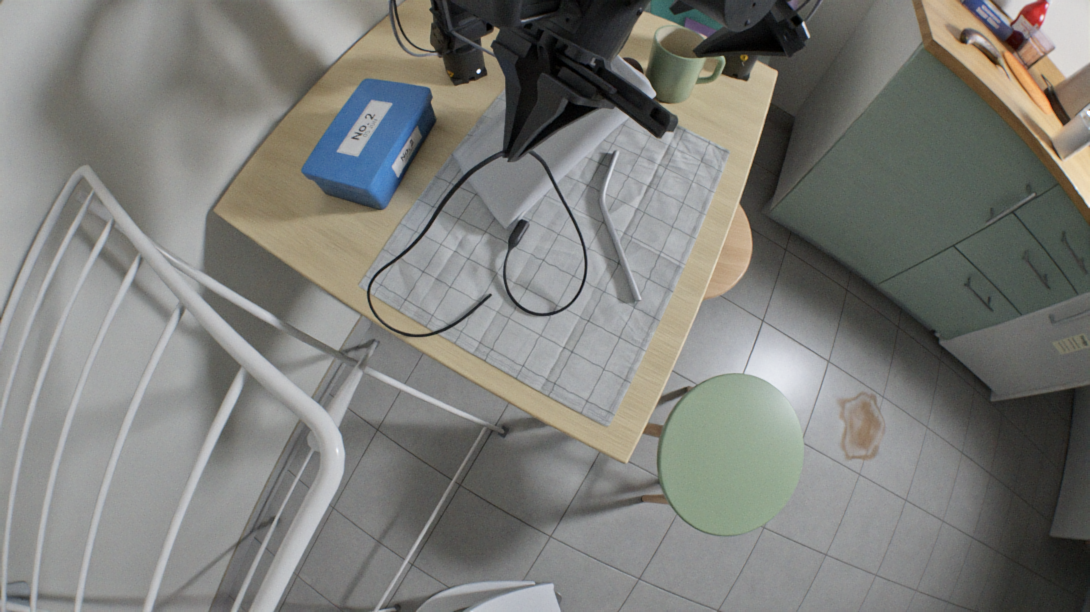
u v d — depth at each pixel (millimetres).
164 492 596
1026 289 646
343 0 518
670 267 462
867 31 776
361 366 503
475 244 471
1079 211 382
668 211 483
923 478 1018
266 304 742
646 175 497
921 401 1101
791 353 1169
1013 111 389
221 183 510
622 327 442
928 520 968
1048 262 535
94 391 391
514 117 259
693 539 1019
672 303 450
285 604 944
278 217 490
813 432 1094
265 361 192
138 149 346
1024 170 461
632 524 1038
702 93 543
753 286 1233
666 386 1149
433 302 452
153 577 149
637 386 425
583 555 1015
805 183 993
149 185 387
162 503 594
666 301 450
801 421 1106
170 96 354
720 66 486
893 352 1159
